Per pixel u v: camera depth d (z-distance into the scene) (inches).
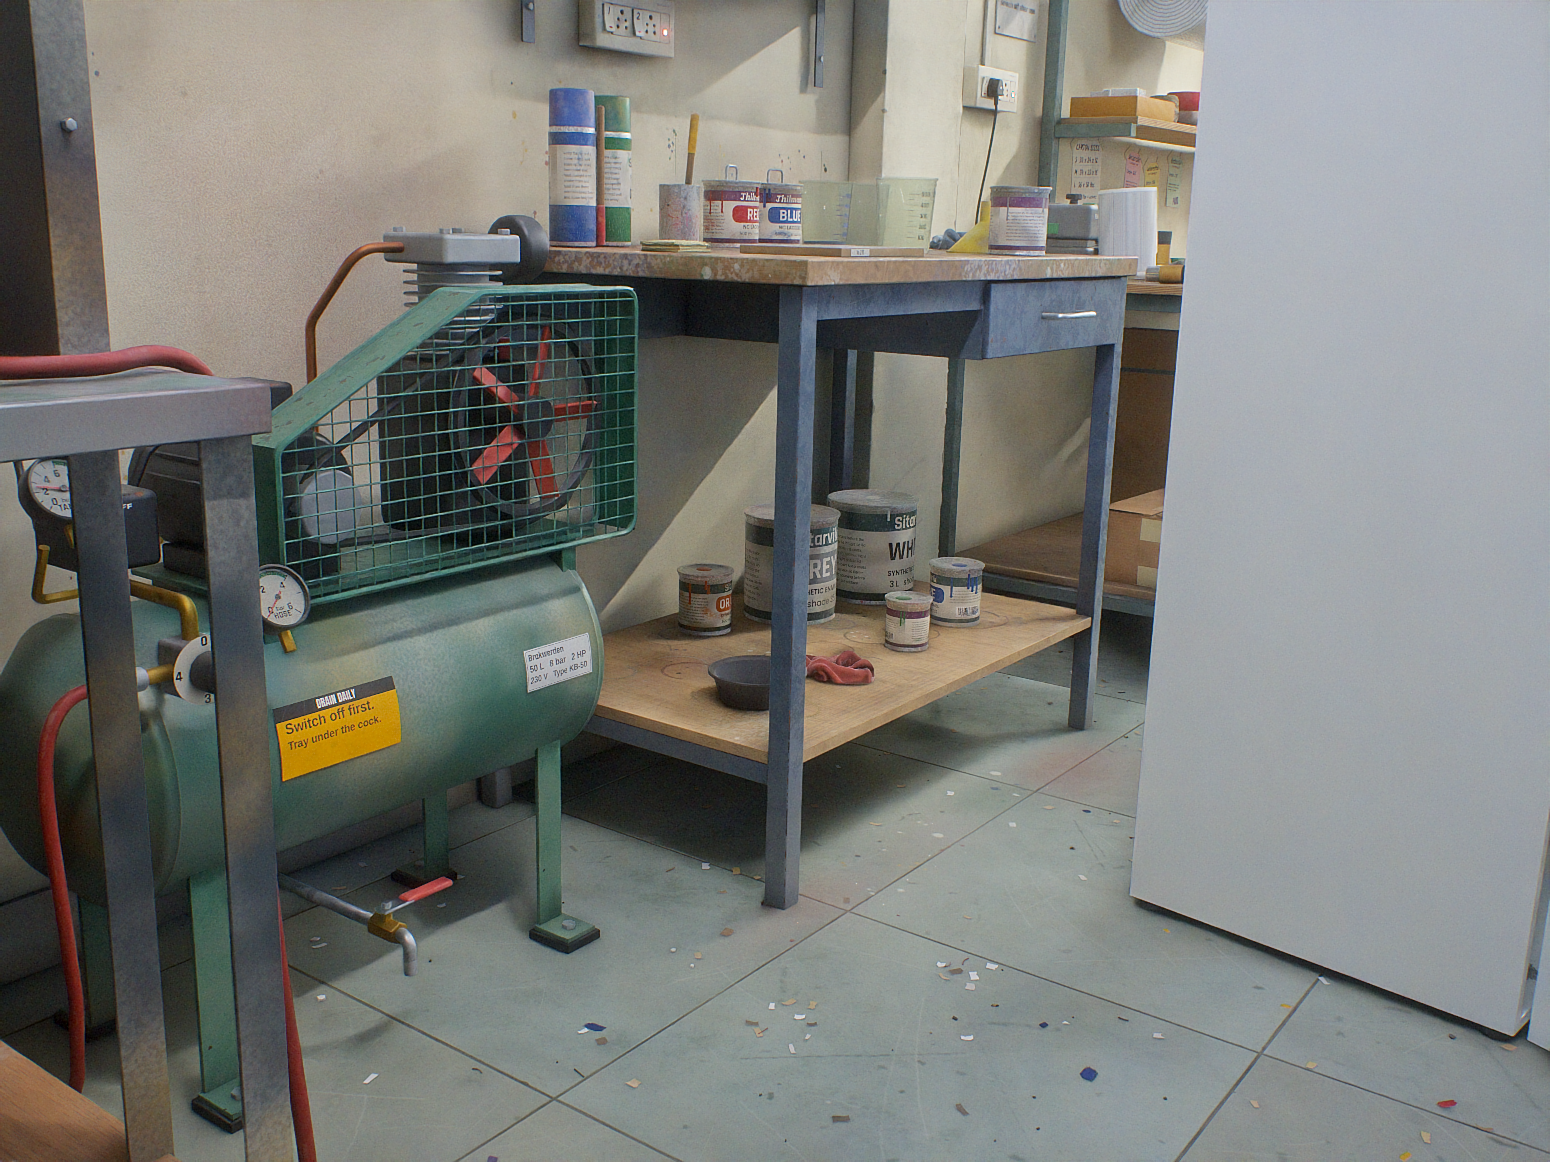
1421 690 67.06
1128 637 132.54
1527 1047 66.70
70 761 53.72
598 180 84.65
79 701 50.64
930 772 98.50
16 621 66.84
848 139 113.58
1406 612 67.01
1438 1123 60.79
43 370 33.23
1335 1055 65.65
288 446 59.04
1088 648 106.12
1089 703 107.42
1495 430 63.17
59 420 30.78
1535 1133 60.27
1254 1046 66.21
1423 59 62.94
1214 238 70.74
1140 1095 62.23
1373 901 70.17
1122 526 124.88
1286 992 71.01
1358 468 67.55
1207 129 70.16
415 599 65.35
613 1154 57.42
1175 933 76.71
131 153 67.73
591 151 81.75
